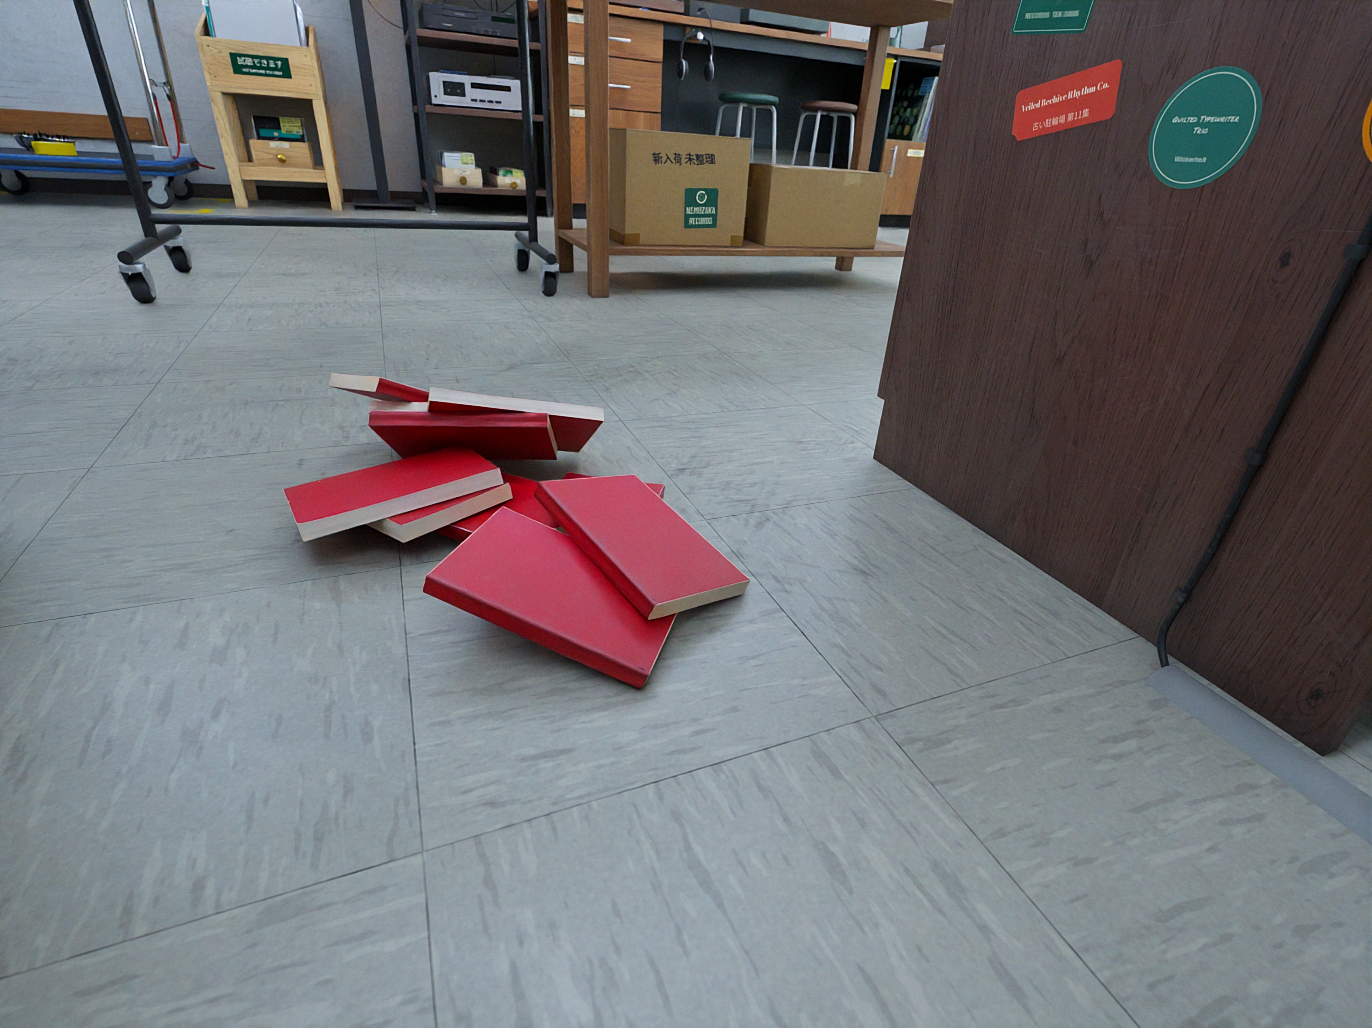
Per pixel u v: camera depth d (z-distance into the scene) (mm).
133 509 675
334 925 338
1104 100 558
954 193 717
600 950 336
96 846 367
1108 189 566
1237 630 521
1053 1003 327
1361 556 445
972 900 371
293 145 2887
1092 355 599
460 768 426
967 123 689
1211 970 346
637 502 651
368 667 500
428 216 3031
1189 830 420
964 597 630
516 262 1954
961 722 489
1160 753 474
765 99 3360
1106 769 458
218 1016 301
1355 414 438
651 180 1678
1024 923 361
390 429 699
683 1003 317
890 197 3874
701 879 372
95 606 541
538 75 3298
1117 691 529
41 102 2784
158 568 591
